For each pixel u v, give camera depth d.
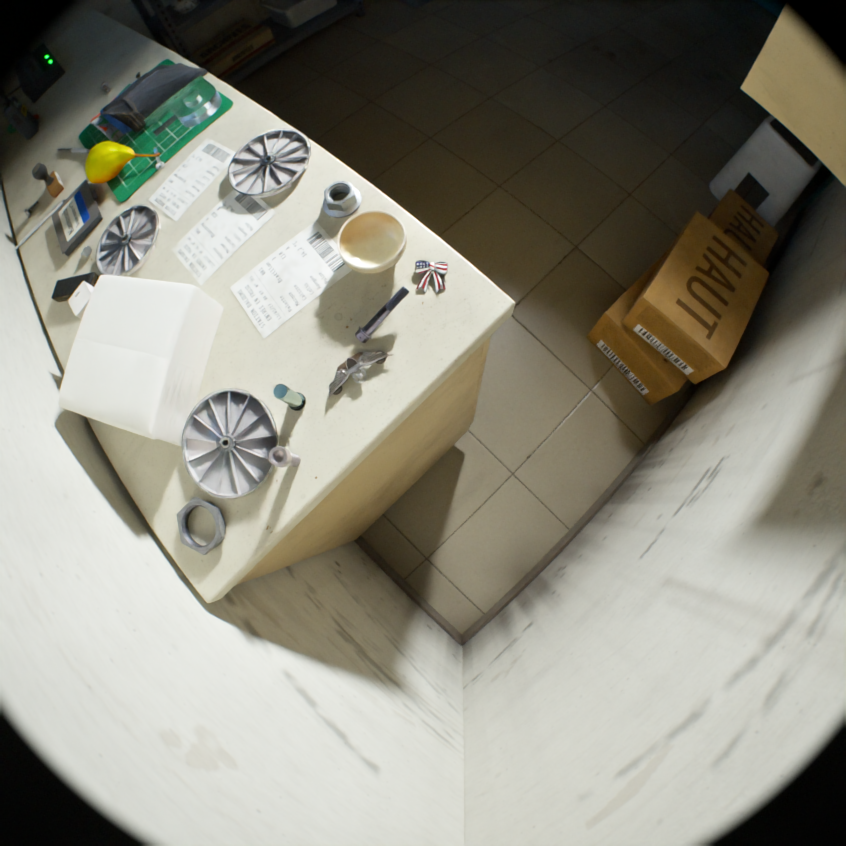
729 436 0.752
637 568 0.683
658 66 1.603
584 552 0.994
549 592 0.959
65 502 0.340
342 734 0.409
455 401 0.703
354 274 0.477
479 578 1.232
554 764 0.385
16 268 0.521
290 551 0.603
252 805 0.227
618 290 1.378
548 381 1.334
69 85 0.647
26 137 0.604
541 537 1.245
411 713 0.576
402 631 0.881
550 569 1.106
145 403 0.389
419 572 1.246
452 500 1.282
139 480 0.447
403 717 0.547
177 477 0.445
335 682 0.505
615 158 1.487
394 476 0.816
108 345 0.405
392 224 0.465
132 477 0.448
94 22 0.728
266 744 0.309
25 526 0.265
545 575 1.097
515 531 1.253
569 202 1.453
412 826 0.321
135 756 0.189
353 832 0.266
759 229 1.242
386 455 0.605
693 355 1.008
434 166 1.512
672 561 0.594
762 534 0.431
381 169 1.523
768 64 0.295
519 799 0.361
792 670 0.232
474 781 0.460
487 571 1.235
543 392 1.328
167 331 0.403
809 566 0.310
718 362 0.947
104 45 0.671
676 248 1.006
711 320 0.964
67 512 0.333
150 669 0.279
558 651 0.659
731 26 1.705
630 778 0.279
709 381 1.157
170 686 0.281
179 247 0.502
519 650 0.795
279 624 0.527
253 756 0.282
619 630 0.558
